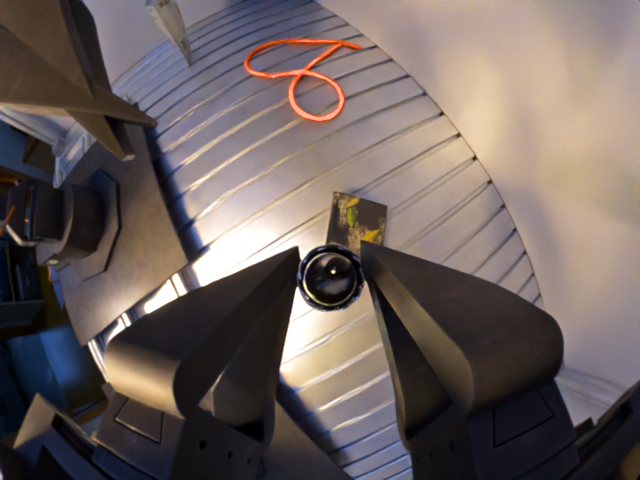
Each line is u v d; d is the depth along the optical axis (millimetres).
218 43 382
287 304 80
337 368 322
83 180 305
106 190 300
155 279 292
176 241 297
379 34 341
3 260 729
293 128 351
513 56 158
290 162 344
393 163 342
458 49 228
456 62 250
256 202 338
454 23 196
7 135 277
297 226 335
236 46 379
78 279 293
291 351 315
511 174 286
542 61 125
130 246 298
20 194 137
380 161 343
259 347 66
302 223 335
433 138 347
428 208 334
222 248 332
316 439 296
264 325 71
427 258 326
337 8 365
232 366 61
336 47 364
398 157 343
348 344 315
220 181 343
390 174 353
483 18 152
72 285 291
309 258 82
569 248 217
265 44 367
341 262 52
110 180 302
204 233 335
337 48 368
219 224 336
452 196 336
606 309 150
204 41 386
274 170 343
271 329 70
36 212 166
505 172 297
